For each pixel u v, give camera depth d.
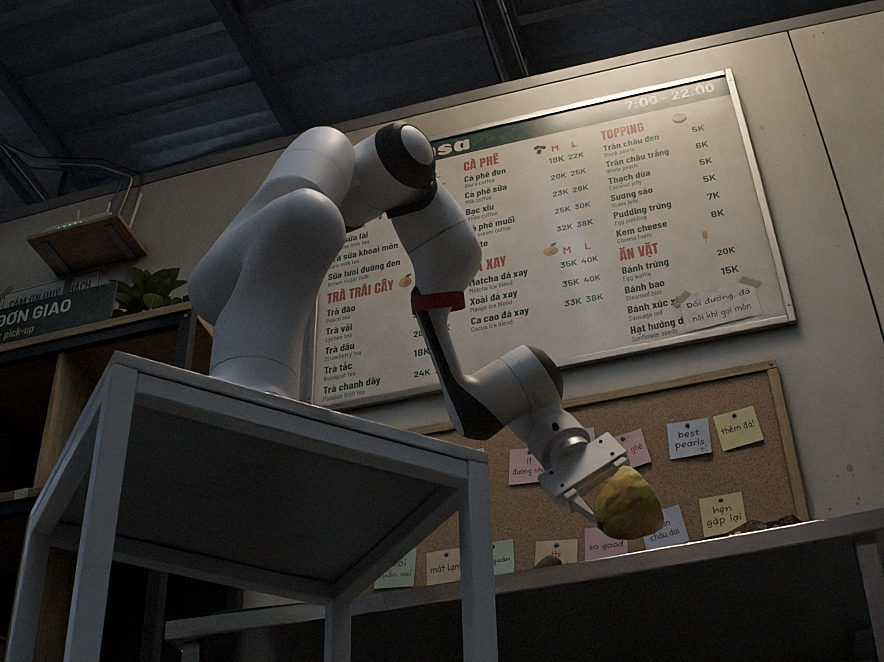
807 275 2.309
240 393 1.198
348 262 2.674
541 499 2.187
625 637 1.725
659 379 2.275
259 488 1.341
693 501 2.094
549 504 2.176
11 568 2.360
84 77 3.650
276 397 1.218
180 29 3.507
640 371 2.298
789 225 2.391
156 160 3.953
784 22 2.728
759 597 1.630
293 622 1.652
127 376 1.141
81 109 3.757
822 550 1.519
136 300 2.555
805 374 2.185
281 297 1.462
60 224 2.867
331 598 1.527
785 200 2.430
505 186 2.667
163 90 3.701
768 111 2.584
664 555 1.549
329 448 1.228
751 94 2.628
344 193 1.703
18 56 3.572
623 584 1.575
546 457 1.867
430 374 2.427
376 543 1.455
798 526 1.515
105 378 1.164
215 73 3.648
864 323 2.209
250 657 1.752
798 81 2.610
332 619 1.511
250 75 3.661
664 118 2.647
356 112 3.793
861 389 2.132
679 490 2.114
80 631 0.978
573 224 2.545
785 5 3.363
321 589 1.527
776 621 1.703
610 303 2.398
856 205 2.370
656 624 1.690
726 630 1.721
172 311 2.286
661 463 2.156
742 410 2.167
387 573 2.189
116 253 2.899
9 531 2.230
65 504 1.315
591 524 2.128
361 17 3.483
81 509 1.376
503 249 2.562
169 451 1.274
